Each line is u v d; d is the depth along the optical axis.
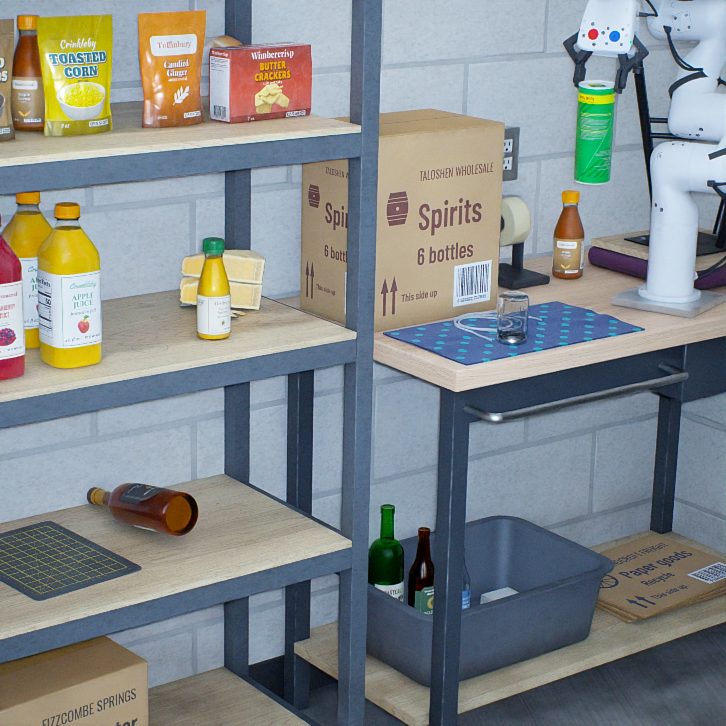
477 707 3.858
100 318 2.942
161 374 2.957
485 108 3.830
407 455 3.933
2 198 3.194
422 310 3.439
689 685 3.983
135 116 3.121
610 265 3.894
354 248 3.155
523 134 3.914
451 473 3.248
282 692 3.871
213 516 3.401
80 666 3.178
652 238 3.591
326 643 3.766
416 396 3.908
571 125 3.995
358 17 3.045
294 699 3.805
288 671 3.805
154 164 2.852
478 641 3.593
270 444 3.694
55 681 3.120
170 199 3.408
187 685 3.664
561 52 3.926
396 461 3.918
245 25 3.365
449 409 3.223
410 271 3.395
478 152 3.435
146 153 2.839
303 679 3.806
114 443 3.463
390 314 3.389
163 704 3.581
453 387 3.156
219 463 3.626
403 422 3.903
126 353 3.021
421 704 3.510
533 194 3.976
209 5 3.357
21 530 3.304
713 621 3.951
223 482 3.581
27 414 2.821
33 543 3.245
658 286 3.597
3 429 3.306
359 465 3.264
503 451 4.113
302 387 3.615
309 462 3.673
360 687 3.399
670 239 3.561
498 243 3.526
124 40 3.266
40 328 2.942
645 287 3.659
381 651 3.673
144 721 3.231
